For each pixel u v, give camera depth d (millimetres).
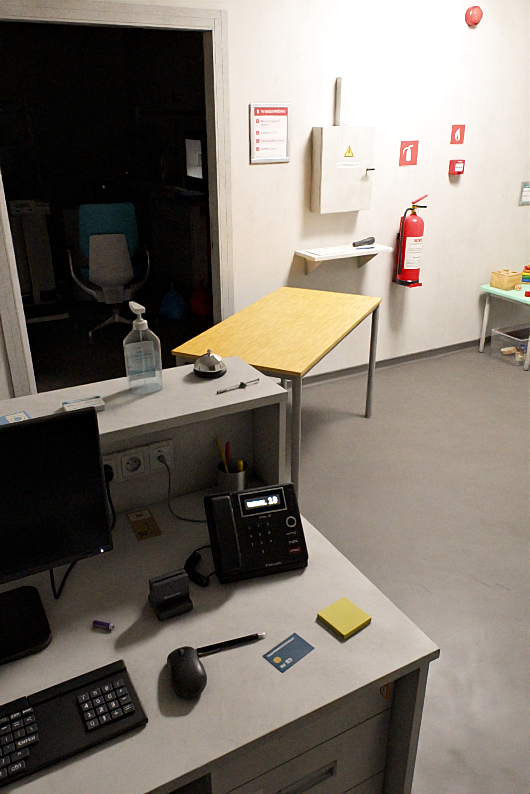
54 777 967
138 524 1554
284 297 3506
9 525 1159
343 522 2812
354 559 2580
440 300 4510
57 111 7948
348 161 3613
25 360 3240
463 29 3789
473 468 3231
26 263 5816
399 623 1254
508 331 4988
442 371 4428
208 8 3060
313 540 1497
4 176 7562
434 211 4189
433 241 4279
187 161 6495
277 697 1097
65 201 8378
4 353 3188
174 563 1422
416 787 1712
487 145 4202
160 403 1462
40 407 1444
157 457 1581
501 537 2710
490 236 4518
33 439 1121
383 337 4377
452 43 3788
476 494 3013
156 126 7572
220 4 3080
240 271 3660
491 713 1921
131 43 7801
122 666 1137
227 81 3219
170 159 7430
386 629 1240
